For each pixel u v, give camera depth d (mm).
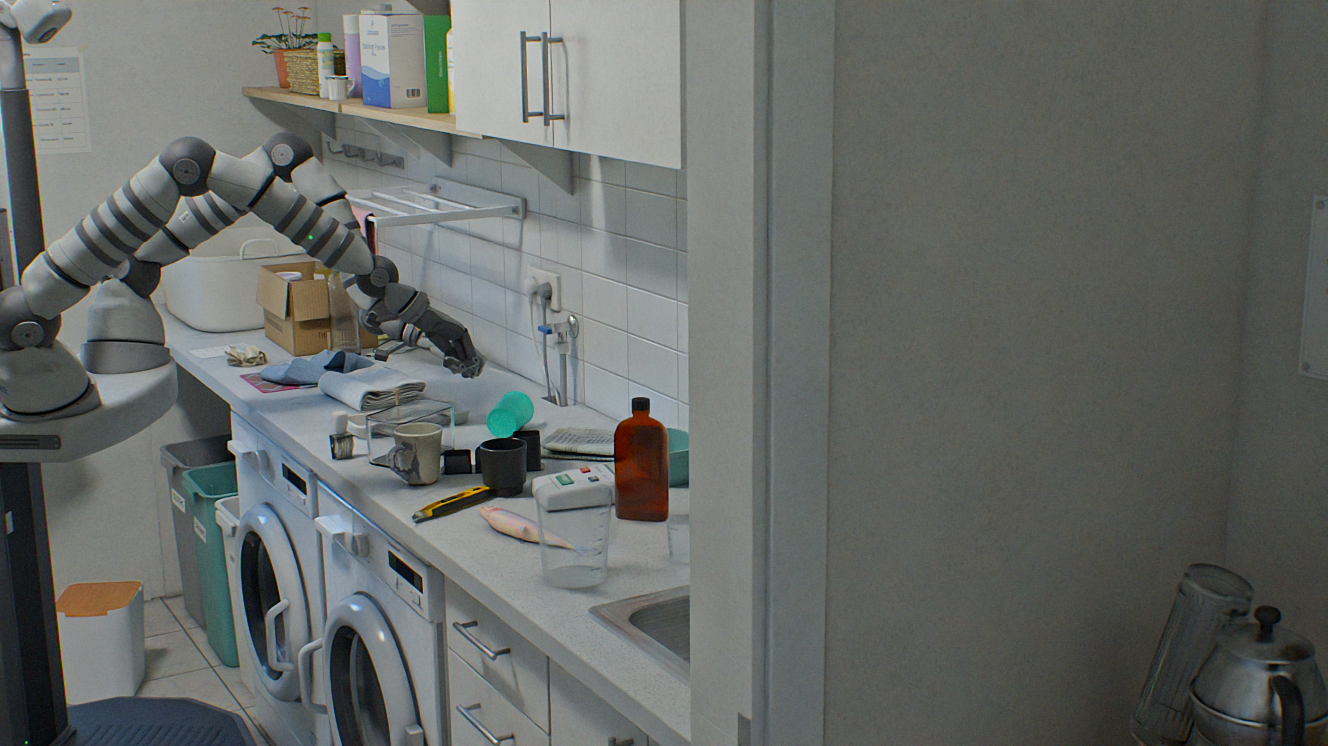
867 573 1660
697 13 1535
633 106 2455
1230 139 1815
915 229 1602
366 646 2910
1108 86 1700
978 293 1663
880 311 1599
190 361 3904
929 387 1653
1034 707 1835
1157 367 1828
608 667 2112
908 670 1719
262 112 4652
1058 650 1837
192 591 4561
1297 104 1786
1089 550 1830
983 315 1673
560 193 3413
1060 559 1808
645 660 2133
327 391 3513
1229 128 1811
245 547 3654
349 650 3142
